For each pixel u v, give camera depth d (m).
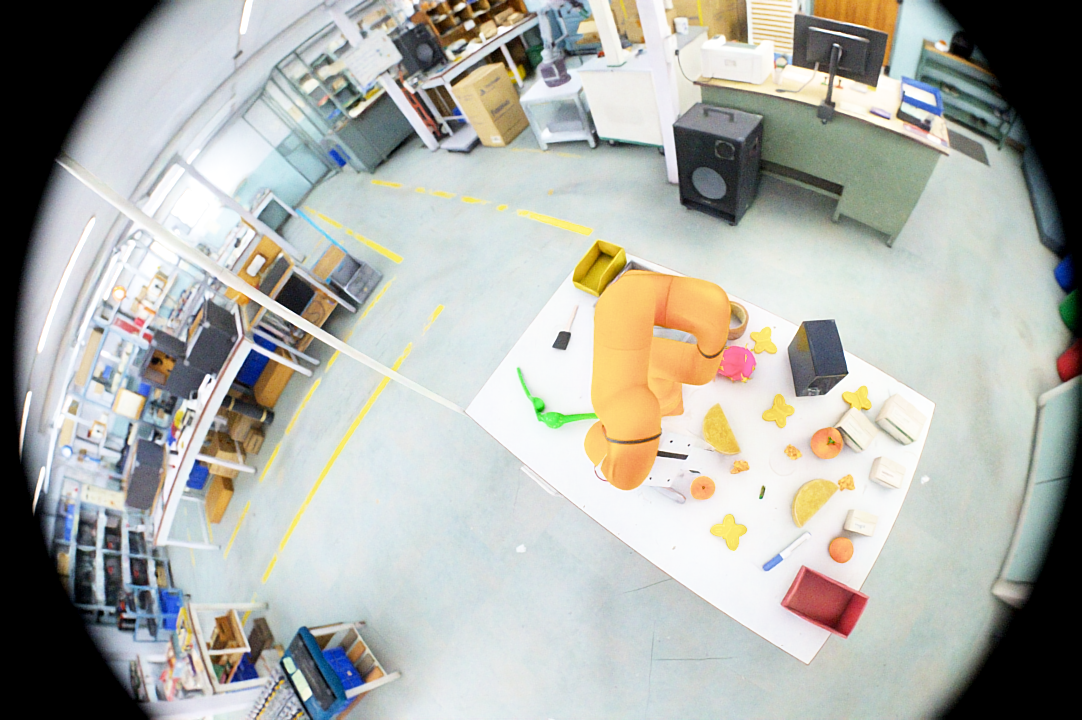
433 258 2.742
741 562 0.642
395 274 2.870
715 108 1.363
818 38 0.869
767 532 0.647
